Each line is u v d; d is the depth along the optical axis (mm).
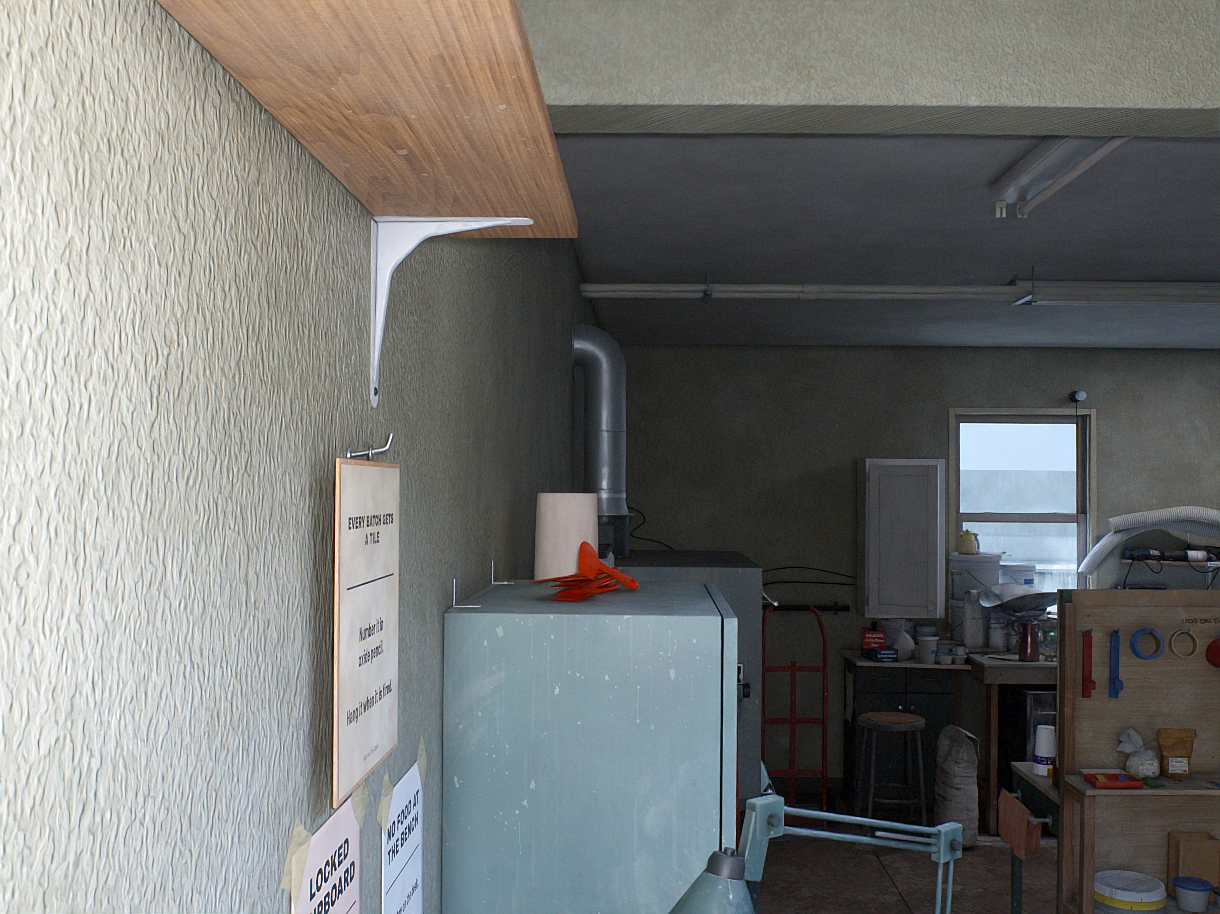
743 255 4148
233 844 746
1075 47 1740
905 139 2742
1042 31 1742
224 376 728
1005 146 2784
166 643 641
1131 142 2729
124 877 587
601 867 1500
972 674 6049
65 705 527
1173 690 3644
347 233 1021
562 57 1766
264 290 802
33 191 496
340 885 1004
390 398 1198
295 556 878
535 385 2709
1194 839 3620
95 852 556
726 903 1179
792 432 6719
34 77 494
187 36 660
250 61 700
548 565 2163
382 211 1089
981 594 6208
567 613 1518
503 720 1510
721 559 3945
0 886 471
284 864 852
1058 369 6678
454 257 1580
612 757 1503
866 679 6284
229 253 734
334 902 984
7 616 478
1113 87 1736
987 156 2871
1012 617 6330
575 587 1720
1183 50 1734
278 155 828
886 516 6327
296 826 881
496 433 2029
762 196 3303
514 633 1512
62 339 523
